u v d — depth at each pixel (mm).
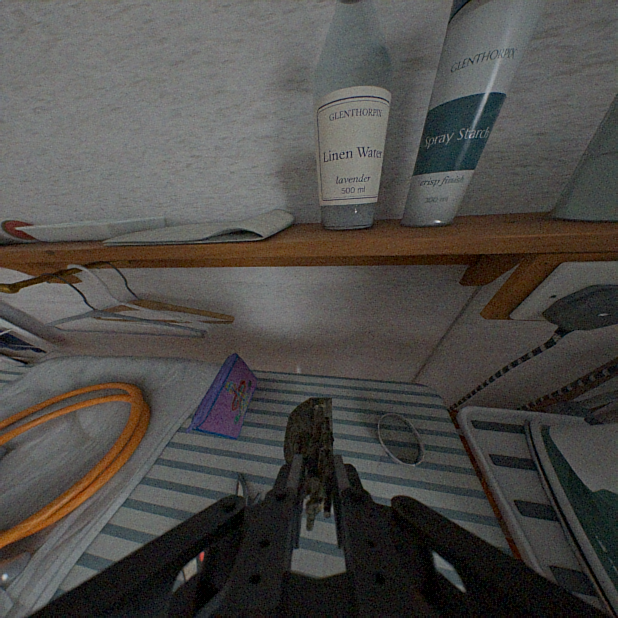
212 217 327
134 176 294
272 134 237
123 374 386
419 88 196
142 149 267
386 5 165
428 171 176
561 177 232
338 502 78
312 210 298
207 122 237
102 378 383
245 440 269
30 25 198
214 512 65
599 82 180
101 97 232
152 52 201
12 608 162
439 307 412
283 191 283
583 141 209
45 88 233
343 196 186
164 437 276
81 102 238
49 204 349
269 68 199
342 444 257
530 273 172
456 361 557
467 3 117
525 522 196
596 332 407
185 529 58
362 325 490
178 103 228
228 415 246
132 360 417
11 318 729
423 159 175
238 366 280
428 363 561
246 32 184
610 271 153
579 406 272
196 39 191
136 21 188
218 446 264
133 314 594
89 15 189
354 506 68
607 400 245
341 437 265
